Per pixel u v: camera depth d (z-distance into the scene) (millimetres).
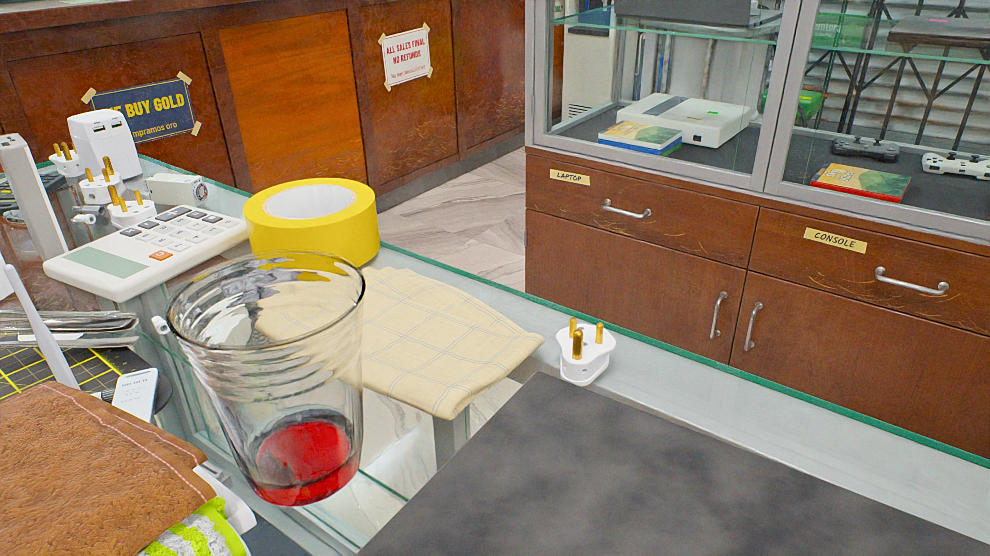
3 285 558
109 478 300
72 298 2025
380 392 438
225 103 2237
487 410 1854
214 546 294
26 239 1886
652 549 331
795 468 394
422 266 616
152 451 316
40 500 290
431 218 2985
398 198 3114
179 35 2062
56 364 411
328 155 2668
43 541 271
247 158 2376
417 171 3116
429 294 543
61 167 807
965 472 389
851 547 331
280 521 985
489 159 3609
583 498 359
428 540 337
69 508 286
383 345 480
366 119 2762
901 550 329
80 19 1809
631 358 488
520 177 3413
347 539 917
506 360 455
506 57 3424
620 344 504
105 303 952
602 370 463
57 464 308
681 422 431
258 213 587
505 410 422
